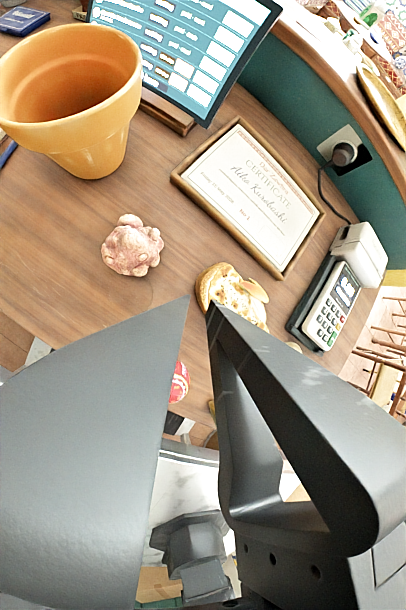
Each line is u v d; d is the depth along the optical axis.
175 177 0.216
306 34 0.125
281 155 0.278
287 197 0.273
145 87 0.180
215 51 0.130
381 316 1.658
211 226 0.256
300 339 0.319
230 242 0.268
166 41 0.126
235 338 0.050
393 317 1.761
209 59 0.139
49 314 0.205
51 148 0.106
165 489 0.262
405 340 1.891
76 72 0.110
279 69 0.184
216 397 0.057
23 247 0.186
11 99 0.085
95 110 0.092
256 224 0.262
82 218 0.205
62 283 0.207
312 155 0.295
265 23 0.093
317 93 0.190
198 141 0.235
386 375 1.059
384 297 1.606
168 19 0.103
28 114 0.108
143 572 0.749
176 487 0.268
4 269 0.180
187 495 0.277
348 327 0.372
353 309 0.371
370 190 0.276
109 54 0.101
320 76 0.161
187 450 0.303
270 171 0.259
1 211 0.169
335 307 0.294
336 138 0.237
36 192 0.181
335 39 0.141
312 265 0.319
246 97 0.246
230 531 0.334
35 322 0.200
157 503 0.261
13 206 0.174
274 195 0.266
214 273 0.238
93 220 0.210
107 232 0.217
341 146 0.238
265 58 0.177
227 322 0.057
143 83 0.176
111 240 0.169
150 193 0.227
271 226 0.270
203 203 0.232
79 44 0.085
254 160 0.249
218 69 0.147
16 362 0.773
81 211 0.204
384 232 0.326
